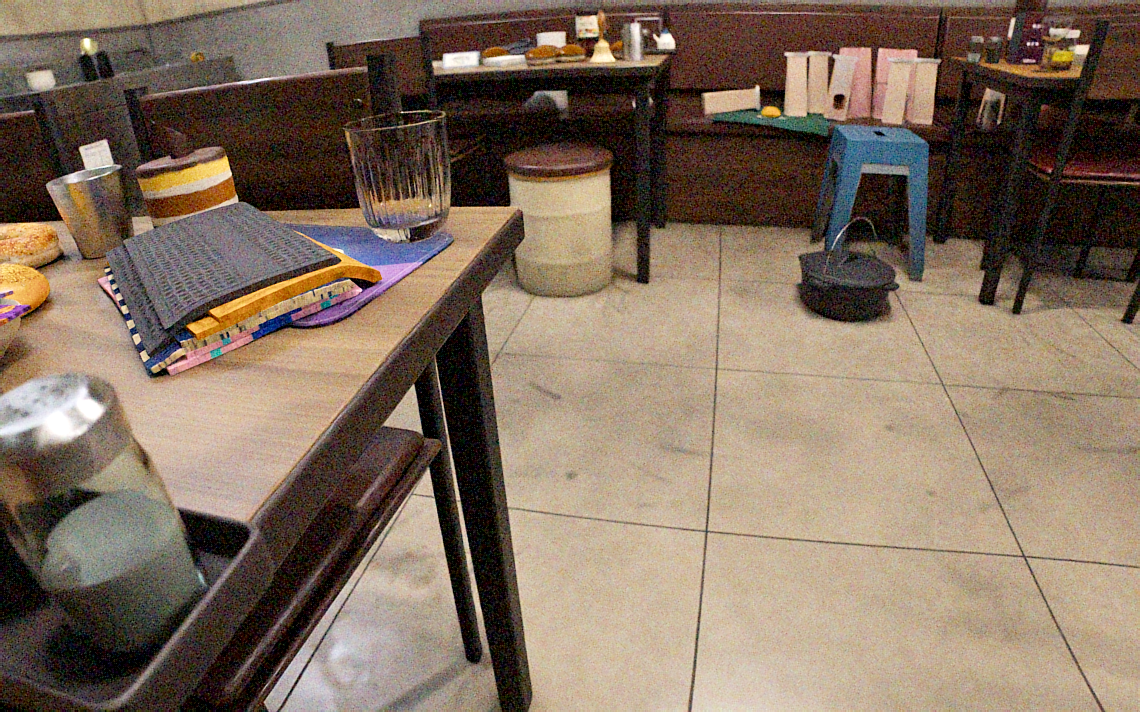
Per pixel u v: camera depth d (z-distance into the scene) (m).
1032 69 1.699
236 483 0.258
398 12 2.956
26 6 2.640
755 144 2.490
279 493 0.256
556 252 2.053
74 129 2.348
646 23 2.637
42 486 0.143
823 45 2.489
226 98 0.642
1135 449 1.236
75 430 0.146
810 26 2.466
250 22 3.151
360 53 1.943
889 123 2.335
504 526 0.705
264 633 0.490
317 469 0.281
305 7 3.045
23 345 0.398
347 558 0.593
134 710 0.149
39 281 0.455
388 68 0.579
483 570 0.723
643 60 1.956
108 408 0.156
